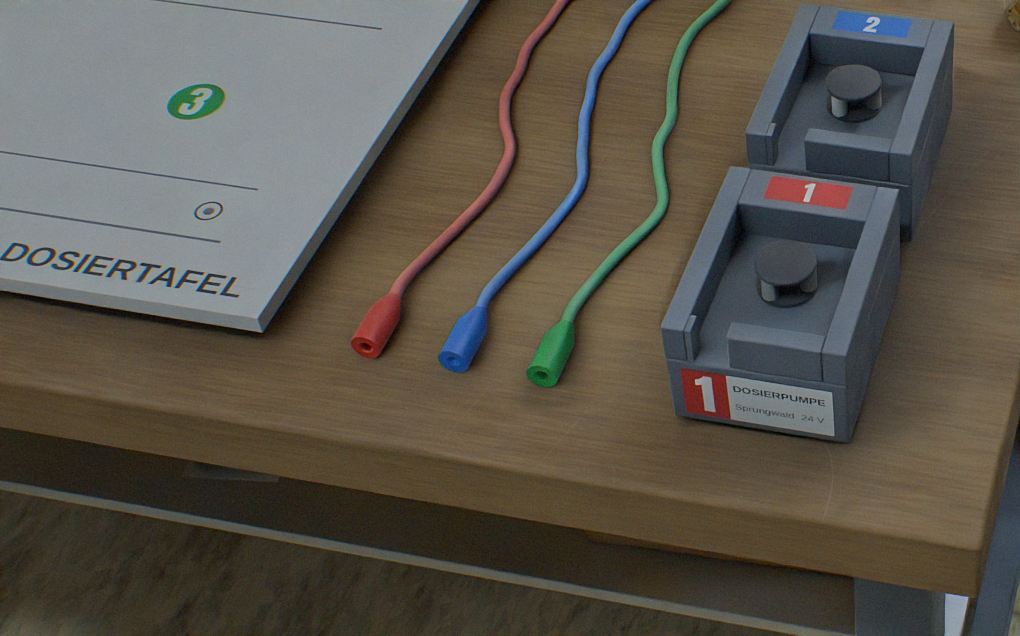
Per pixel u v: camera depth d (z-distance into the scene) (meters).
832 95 0.884
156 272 0.854
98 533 1.825
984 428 0.804
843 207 0.816
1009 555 1.546
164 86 0.959
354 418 0.814
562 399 0.821
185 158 0.915
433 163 0.943
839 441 0.791
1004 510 1.582
